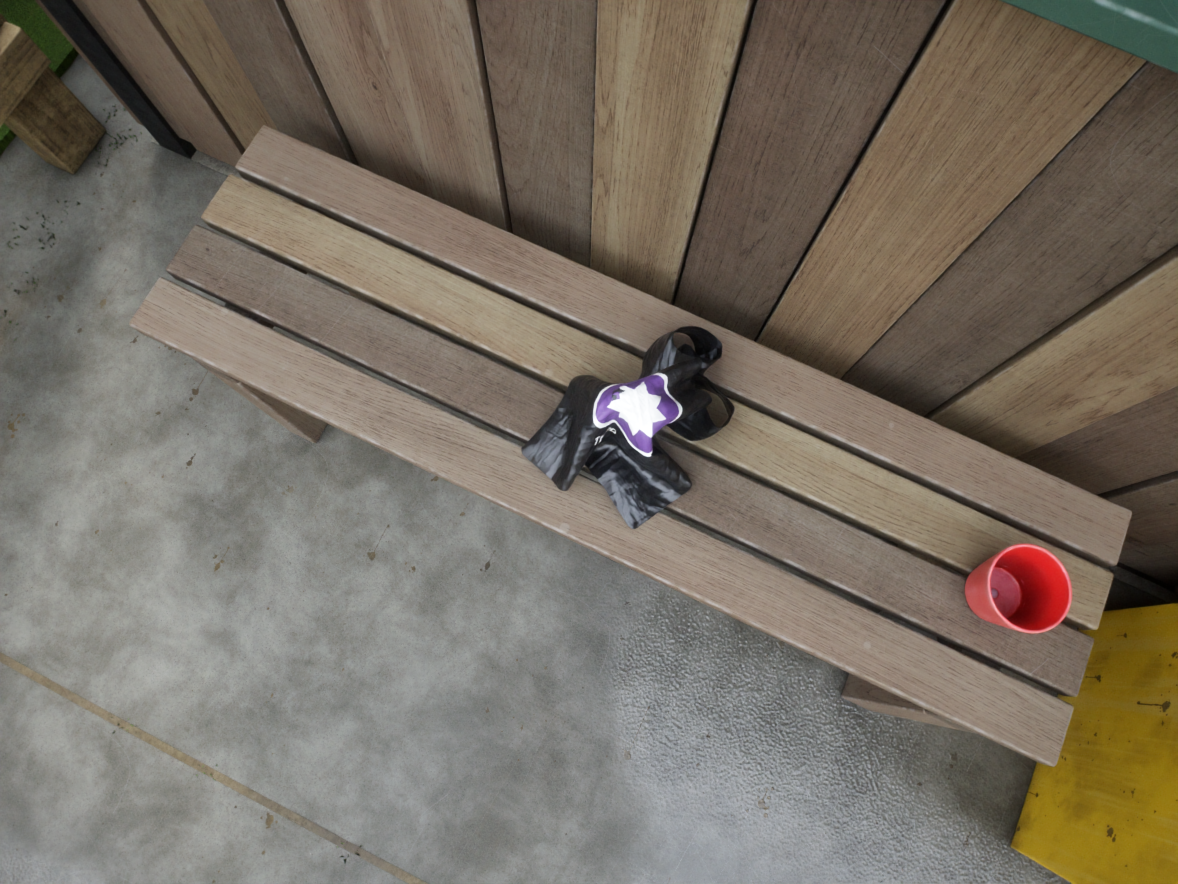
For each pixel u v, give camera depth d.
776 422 1.125
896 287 0.986
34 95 1.529
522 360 1.139
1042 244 0.818
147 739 1.417
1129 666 1.314
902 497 1.102
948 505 1.101
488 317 1.155
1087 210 0.749
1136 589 1.529
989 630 1.059
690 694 1.461
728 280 1.179
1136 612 1.359
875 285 1.003
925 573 1.076
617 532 1.080
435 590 1.497
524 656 1.471
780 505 1.095
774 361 1.148
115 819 1.383
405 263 1.173
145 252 1.658
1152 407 0.988
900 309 1.027
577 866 1.383
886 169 0.807
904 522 1.093
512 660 1.469
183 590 1.485
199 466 1.546
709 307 1.286
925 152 0.762
